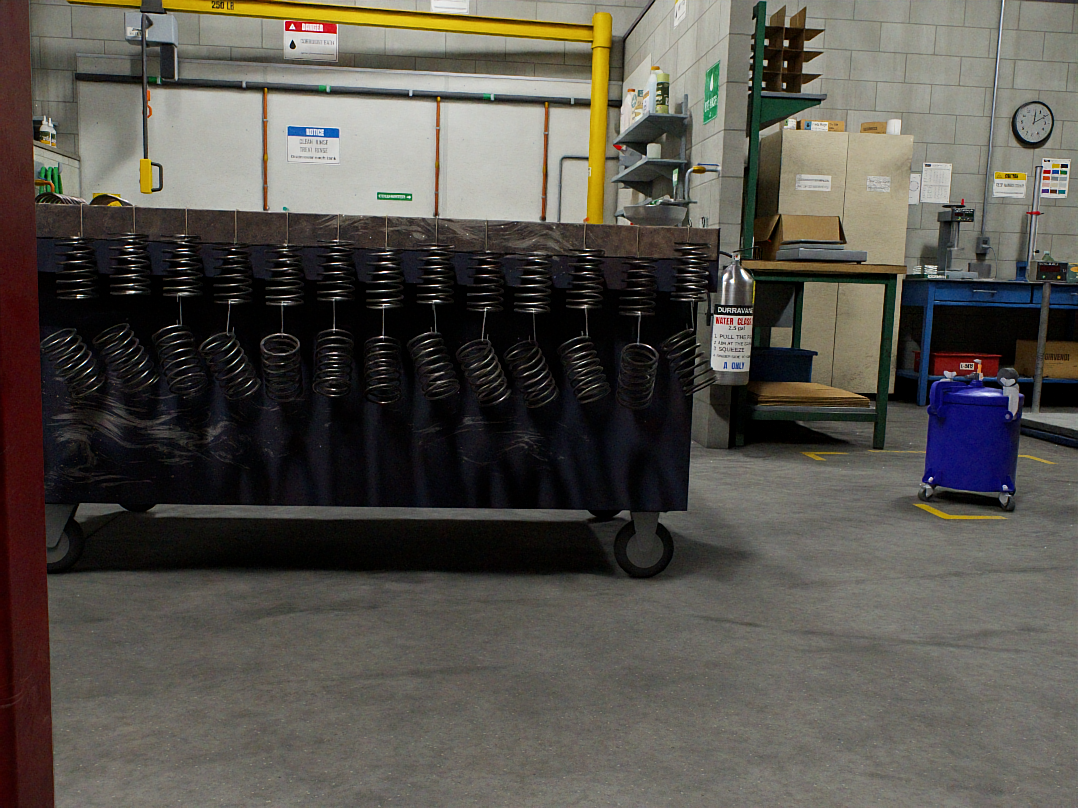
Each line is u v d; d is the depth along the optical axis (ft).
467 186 22.300
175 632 6.419
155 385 7.340
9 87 2.288
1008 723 5.426
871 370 22.156
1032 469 13.823
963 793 4.637
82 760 4.688
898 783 4.713
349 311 7.383
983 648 6.593
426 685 5.694
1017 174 23.468
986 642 6.711
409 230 7.140
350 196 22.089
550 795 4.499
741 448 14.897
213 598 7.126
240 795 4.414
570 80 22.197
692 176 15.940
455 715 5.308
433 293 7.414
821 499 11.308
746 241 14.551
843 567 8.473
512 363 6.953
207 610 6.864
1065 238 23.791
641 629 6.755
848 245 21.738
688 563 8.446
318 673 5.819
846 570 8.383
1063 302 21.609
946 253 21.502
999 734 5.284
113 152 21.501
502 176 22.344
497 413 7.567
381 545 8.717
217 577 7.631
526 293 7.468
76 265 6.972
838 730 5.271
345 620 6.749
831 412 15.125
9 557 2.339
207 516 9.581
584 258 7.233
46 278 7.183
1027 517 10.695
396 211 22.225
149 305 7.262
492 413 7.564
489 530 9.378
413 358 7.091
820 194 21.533
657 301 7.554
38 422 2.491
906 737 5.212
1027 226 23.663
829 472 13.079
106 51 21.236
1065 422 16.960
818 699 5.670
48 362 7.260
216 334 7.329
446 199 22.291
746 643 6.547
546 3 21.962
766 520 10.160
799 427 17.514
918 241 23.459
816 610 7.284
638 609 7.179
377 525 9.435
